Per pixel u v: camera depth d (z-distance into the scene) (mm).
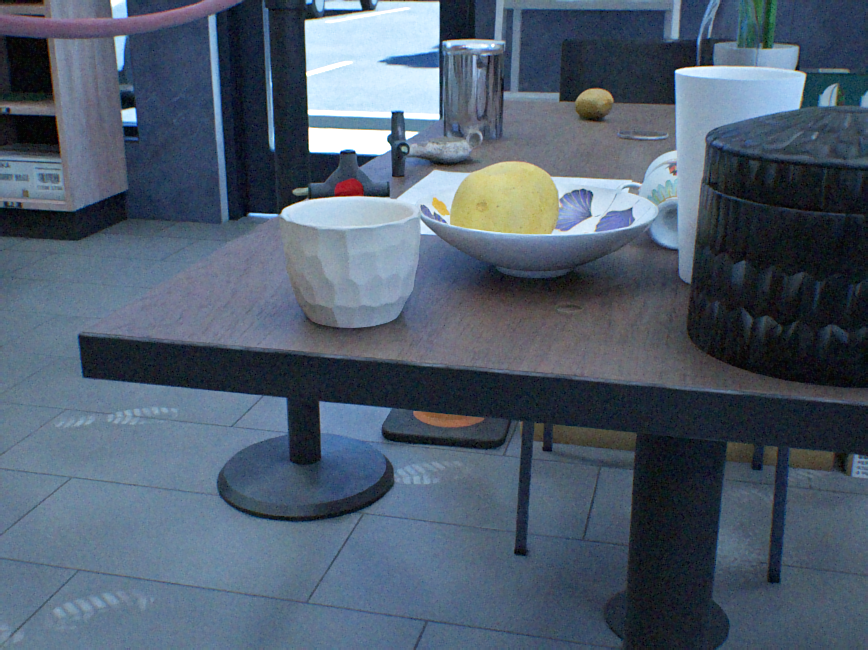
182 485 2136
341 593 1774
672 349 662
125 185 4223
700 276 657
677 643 949
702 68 792
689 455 891
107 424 2414
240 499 2040
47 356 2824
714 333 644
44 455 2265
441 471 2192
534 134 1453
